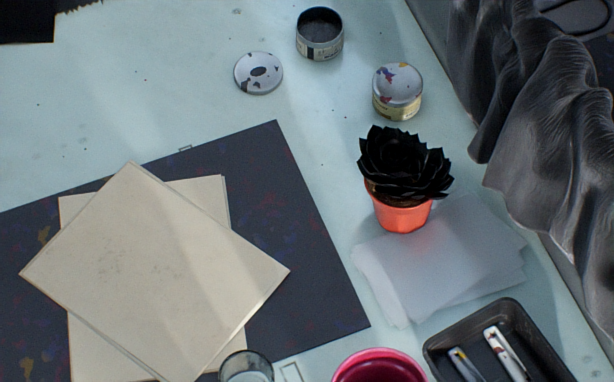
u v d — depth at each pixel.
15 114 2.531
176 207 2.424
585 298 2.243
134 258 2.375
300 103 2.541
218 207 2.426
